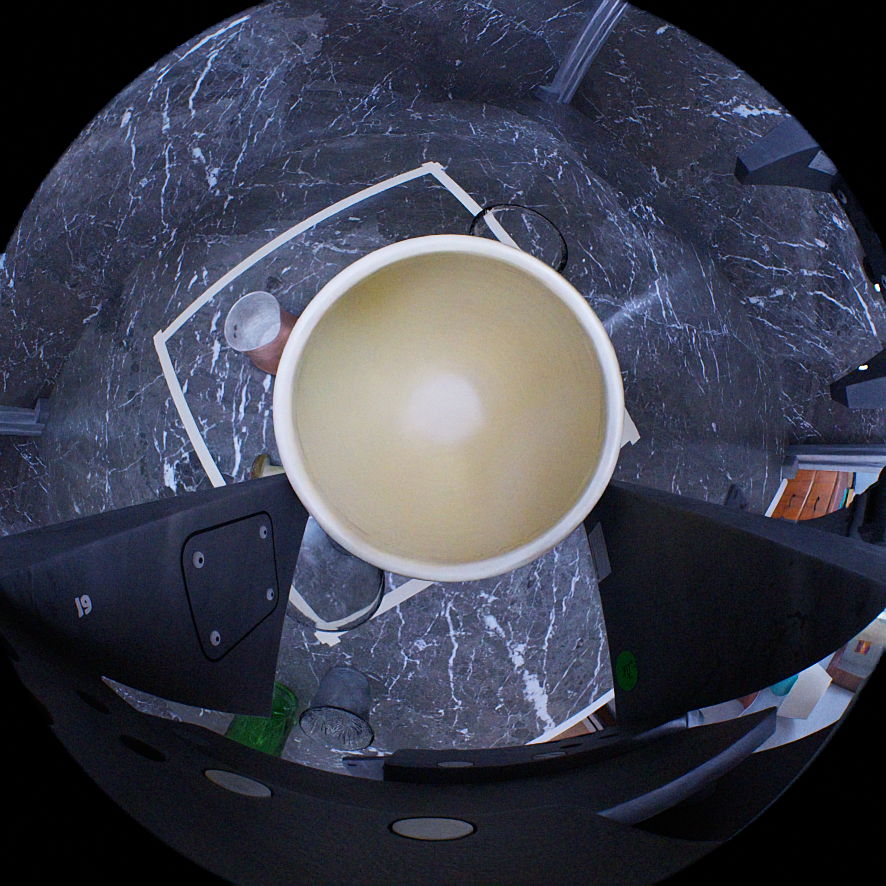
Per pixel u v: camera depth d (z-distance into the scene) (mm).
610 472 75
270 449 327
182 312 310
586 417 91
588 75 257
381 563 77
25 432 195
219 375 319
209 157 224
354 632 337
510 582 356
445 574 78
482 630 353
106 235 182
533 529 88
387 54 185
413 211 342
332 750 330
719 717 547
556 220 363
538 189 361
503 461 135
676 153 294
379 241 338
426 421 150
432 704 347
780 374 395
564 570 363
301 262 328
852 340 159
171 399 310
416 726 345
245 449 324
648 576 57
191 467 315
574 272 365
